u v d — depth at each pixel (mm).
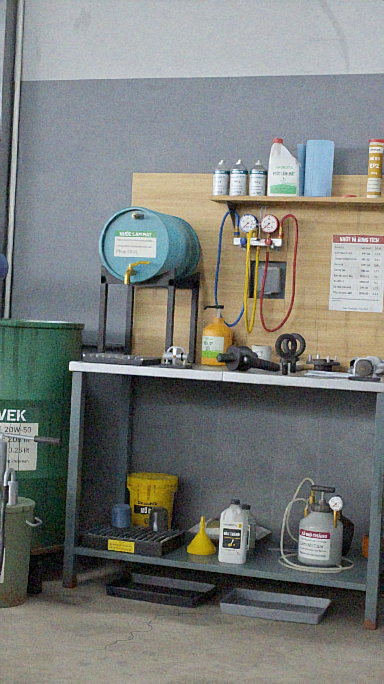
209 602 4250
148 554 4276
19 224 5038
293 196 4456
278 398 4666
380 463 3969
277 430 4669
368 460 4550
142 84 4845
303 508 4637
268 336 4638
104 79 4901
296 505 4646
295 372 4322
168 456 4822
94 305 4925
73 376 4341
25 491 4357
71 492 4348
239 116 4709
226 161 4729
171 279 4426
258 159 4684
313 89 4608
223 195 4546
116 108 4884
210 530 4505
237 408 4723
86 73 4928
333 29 4580
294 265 4540
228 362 4222
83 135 4935
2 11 4943
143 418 4857
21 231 5035
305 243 4586
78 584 4424
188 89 4779
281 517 4667
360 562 4340
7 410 4325
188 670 3429
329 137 4589
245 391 4711
